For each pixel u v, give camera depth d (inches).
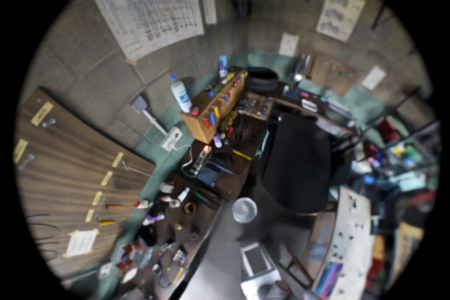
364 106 32.03
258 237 44.62
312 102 45.00
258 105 44.42
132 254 15.30
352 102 36.50
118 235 14.53
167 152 28.06
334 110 41.57
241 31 33.29
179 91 20.20
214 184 30.16
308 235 39.92
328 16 14.85
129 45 8.49
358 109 36.13
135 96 14.12
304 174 32.01
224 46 29.83
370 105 28.68
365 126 38.65
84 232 6.70
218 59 31.00
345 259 12.48
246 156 32.45
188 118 26.68
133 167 17.91
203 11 14.68
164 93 19.81
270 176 33.39
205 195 27.66
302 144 37.85
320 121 43.27
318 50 29.66
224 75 33.87
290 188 30.50
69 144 5.58
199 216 24.84
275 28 31.47
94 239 8.33
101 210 11.00
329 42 23.44
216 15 18.35
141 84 14.12
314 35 25.08
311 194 28.23
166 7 8.52
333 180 50.20
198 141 38.16
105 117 10.35
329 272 12.15
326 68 33.72
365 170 39.05
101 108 9.27
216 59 30.08
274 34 34.38
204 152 34.37
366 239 12.71
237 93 43.93
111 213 13.22
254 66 56.46
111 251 11.68
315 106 42.75
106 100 9.59
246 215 51.21
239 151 34.74
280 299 8.80
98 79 7.18
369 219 15.82
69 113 4.85
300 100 45.93
